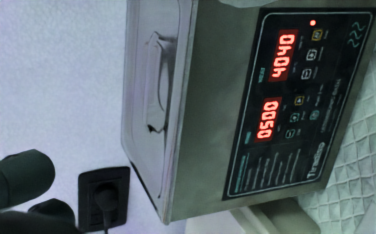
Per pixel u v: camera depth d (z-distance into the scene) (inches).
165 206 18.32
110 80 24.00
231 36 15.32
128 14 20.09
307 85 17.95
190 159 17.49
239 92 16.75
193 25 14.35
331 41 17.25
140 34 19.68
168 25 16.58
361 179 20.55
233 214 23.02
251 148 18.51
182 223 33.27
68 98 23.60
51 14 20.78
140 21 19.49
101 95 24.30
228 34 15.23
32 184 4.50
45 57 21.83
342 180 21.72
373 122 19.53
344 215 21.85
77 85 23.38
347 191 21.48
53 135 24.51
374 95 19.32
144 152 21.03
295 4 15.72
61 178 26.39
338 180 21.98
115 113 25.33
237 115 17.31
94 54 22.78
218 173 18.54
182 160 17.35
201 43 14.98
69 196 27.41
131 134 22.70
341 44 17.55
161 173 19.12
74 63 22.62
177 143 16.65
